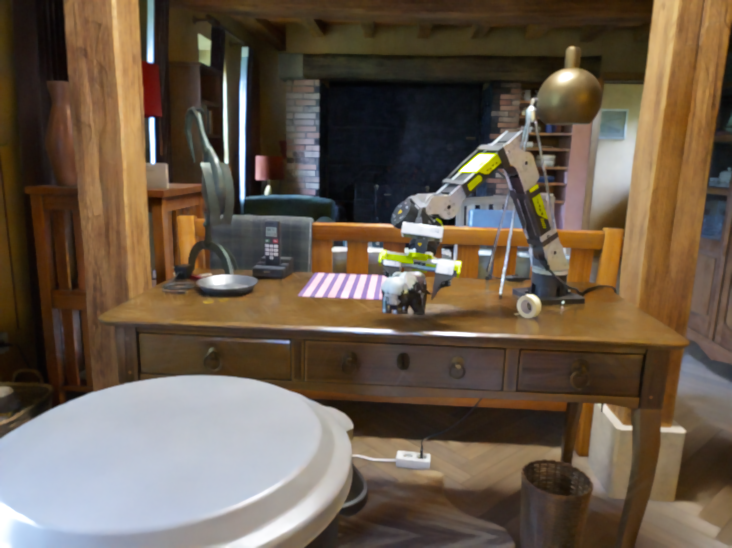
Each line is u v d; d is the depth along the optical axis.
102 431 0.831
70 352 2.345
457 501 1.900
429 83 6.416
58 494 0.679
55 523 0.628
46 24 2.366
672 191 1.749
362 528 1.735
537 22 3.681
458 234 2.044
